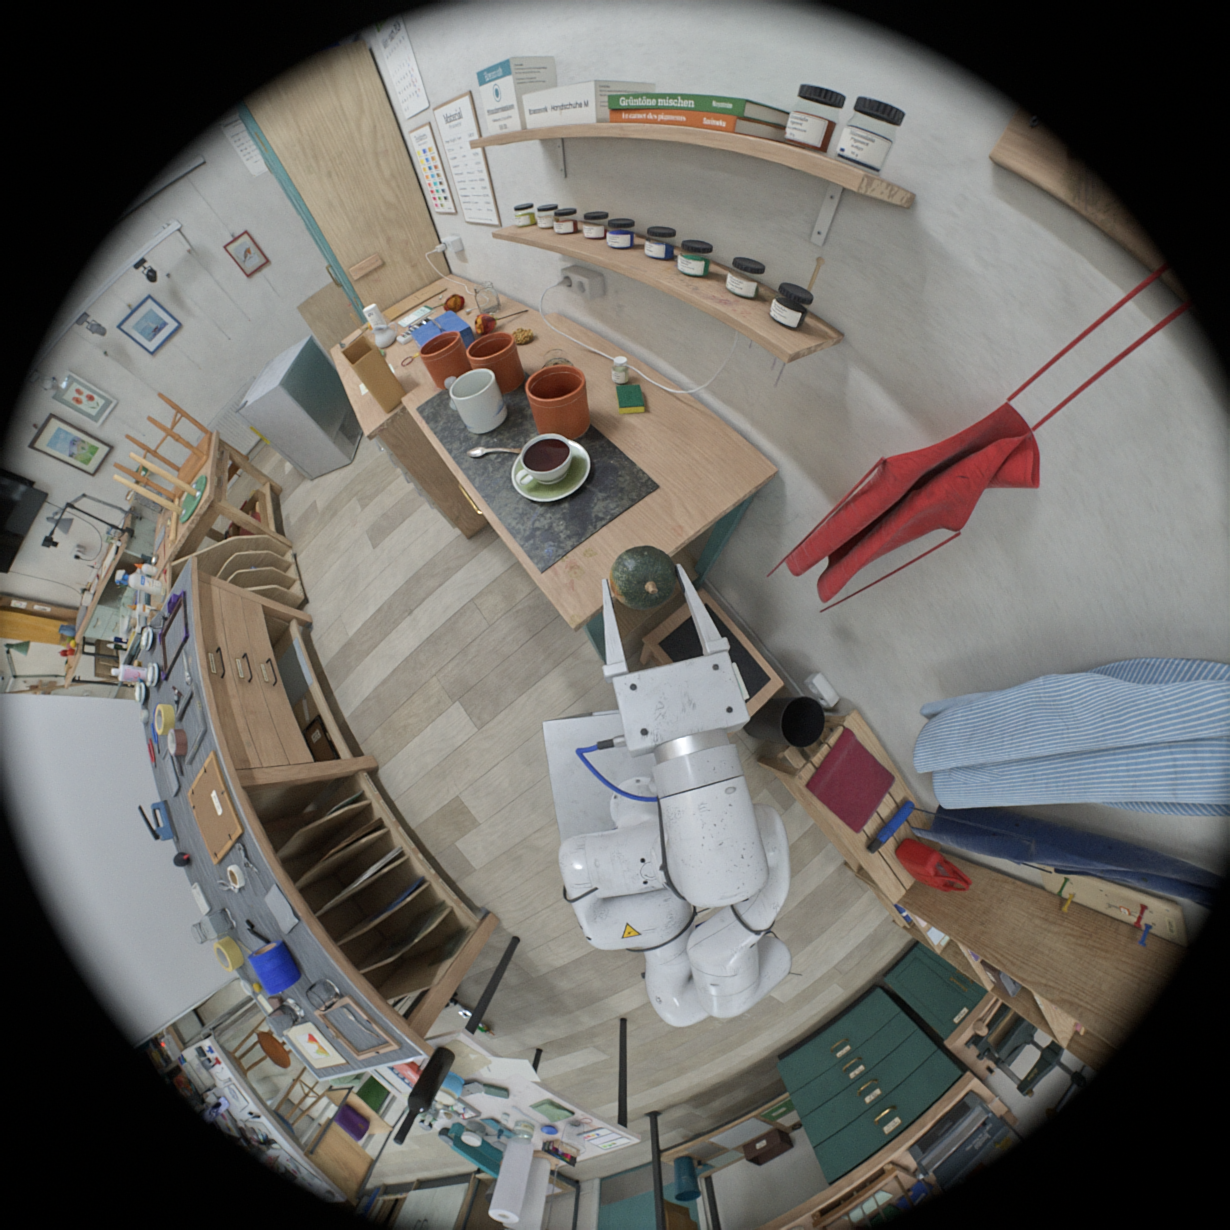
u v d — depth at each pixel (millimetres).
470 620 1563
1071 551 227
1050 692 272
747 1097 860
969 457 292
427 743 1441
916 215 135
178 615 641
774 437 675
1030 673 379
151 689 571
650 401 754
